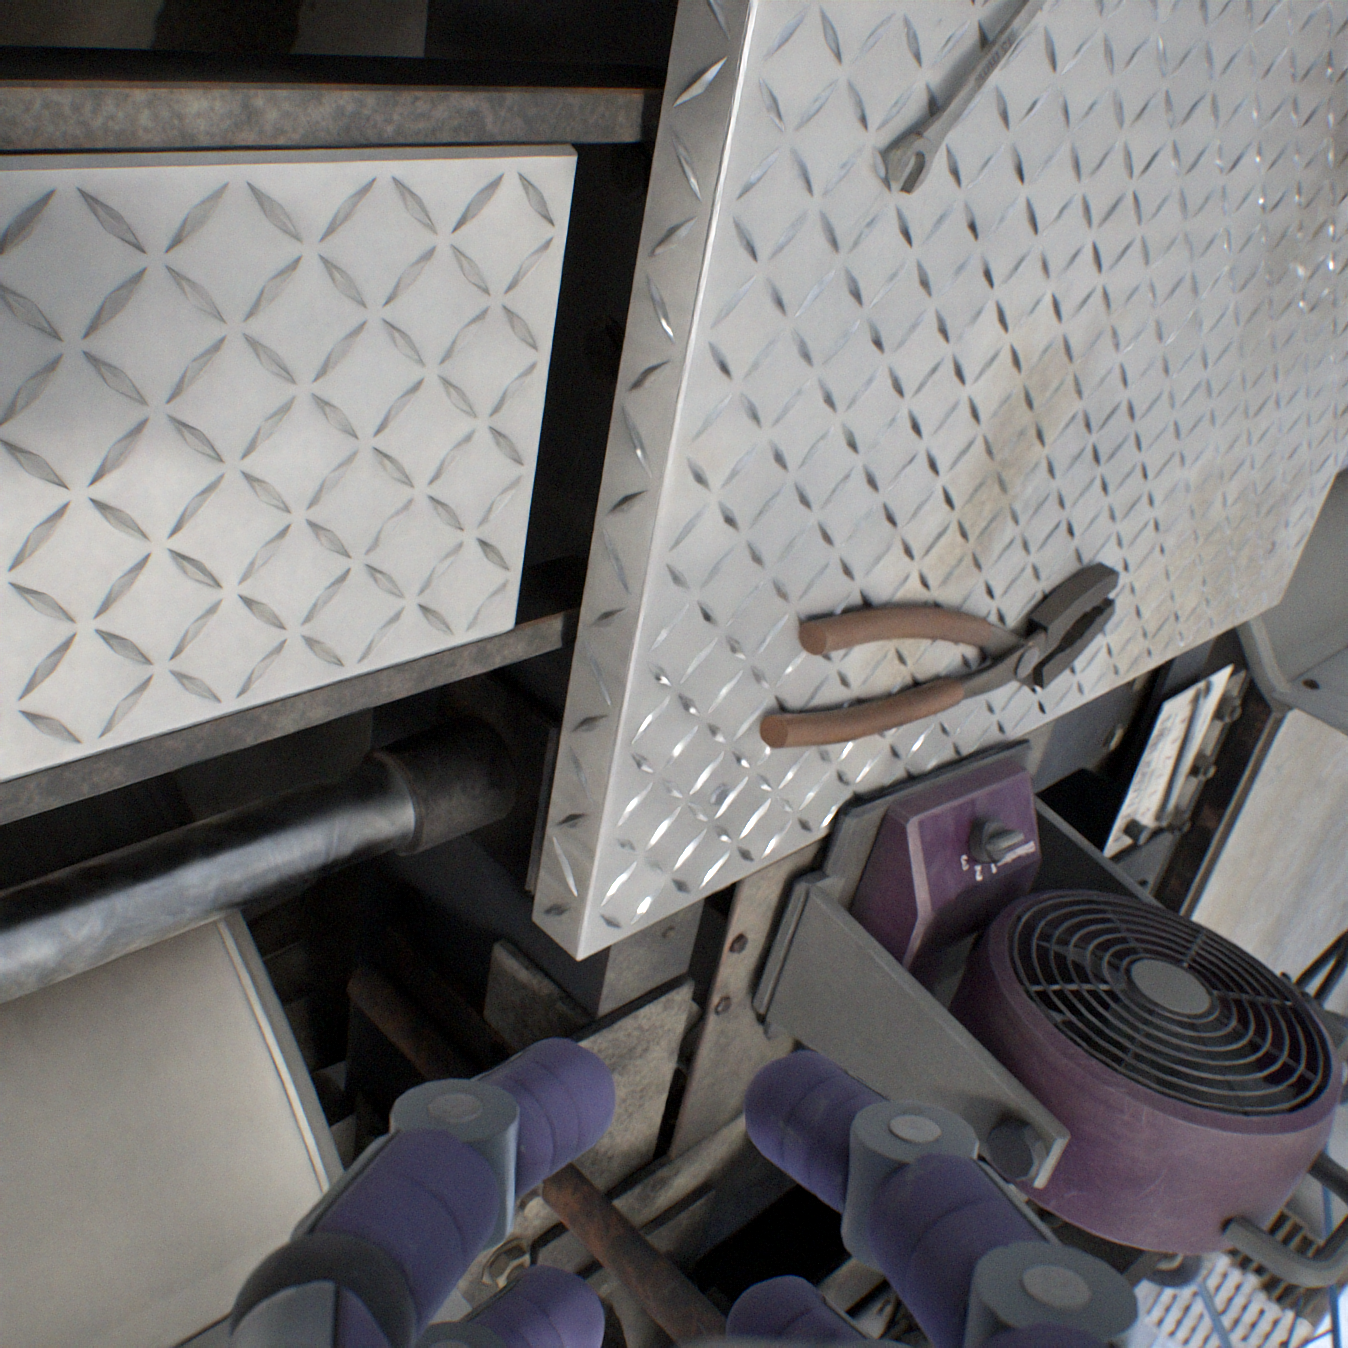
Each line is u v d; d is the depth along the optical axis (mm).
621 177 755
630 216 769
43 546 560
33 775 613
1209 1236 934
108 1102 799
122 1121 801
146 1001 830
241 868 832
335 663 697
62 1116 783
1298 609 1787
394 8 1642
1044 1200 948
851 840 1023
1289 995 1040
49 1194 768
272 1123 849
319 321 599
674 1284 944
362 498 661
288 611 662
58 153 497
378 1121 1250
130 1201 792
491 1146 213
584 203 791
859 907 1069
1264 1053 1062
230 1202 826
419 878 1110
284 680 681
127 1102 805
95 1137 790
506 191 633
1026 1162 904
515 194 638
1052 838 1205
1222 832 6305
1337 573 1876
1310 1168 1004
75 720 609
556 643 816
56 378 531
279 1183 846
